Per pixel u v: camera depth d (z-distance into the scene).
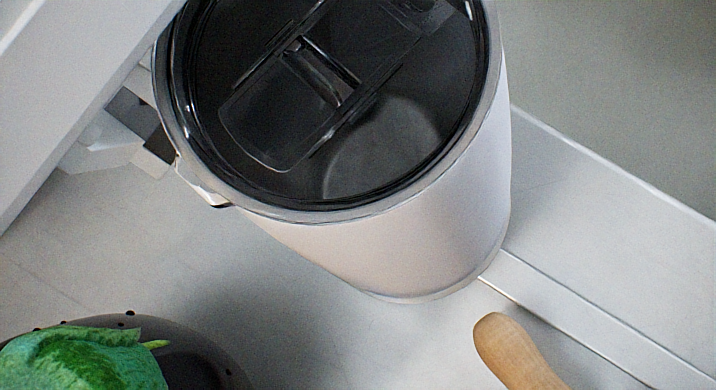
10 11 0.308
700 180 1.366
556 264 0.513
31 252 0.541
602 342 0.499
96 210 0.543
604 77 1.409
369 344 0.513
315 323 0.518
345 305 0.519
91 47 0.326
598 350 0.499
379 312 0.516
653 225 0.512
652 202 0.515
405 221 0.364
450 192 0.366
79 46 0.323
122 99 0.379
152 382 0.399
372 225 0.356
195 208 0.538
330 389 0.510
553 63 1.421
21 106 0.319
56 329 0.393
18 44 0.310
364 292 0.510
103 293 0.533
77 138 0.339
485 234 0.452
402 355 0.511
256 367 0.516
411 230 0.376
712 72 1.396
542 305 0.506
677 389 0.491
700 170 1.369
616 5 1.430
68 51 0.322
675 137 1.382
